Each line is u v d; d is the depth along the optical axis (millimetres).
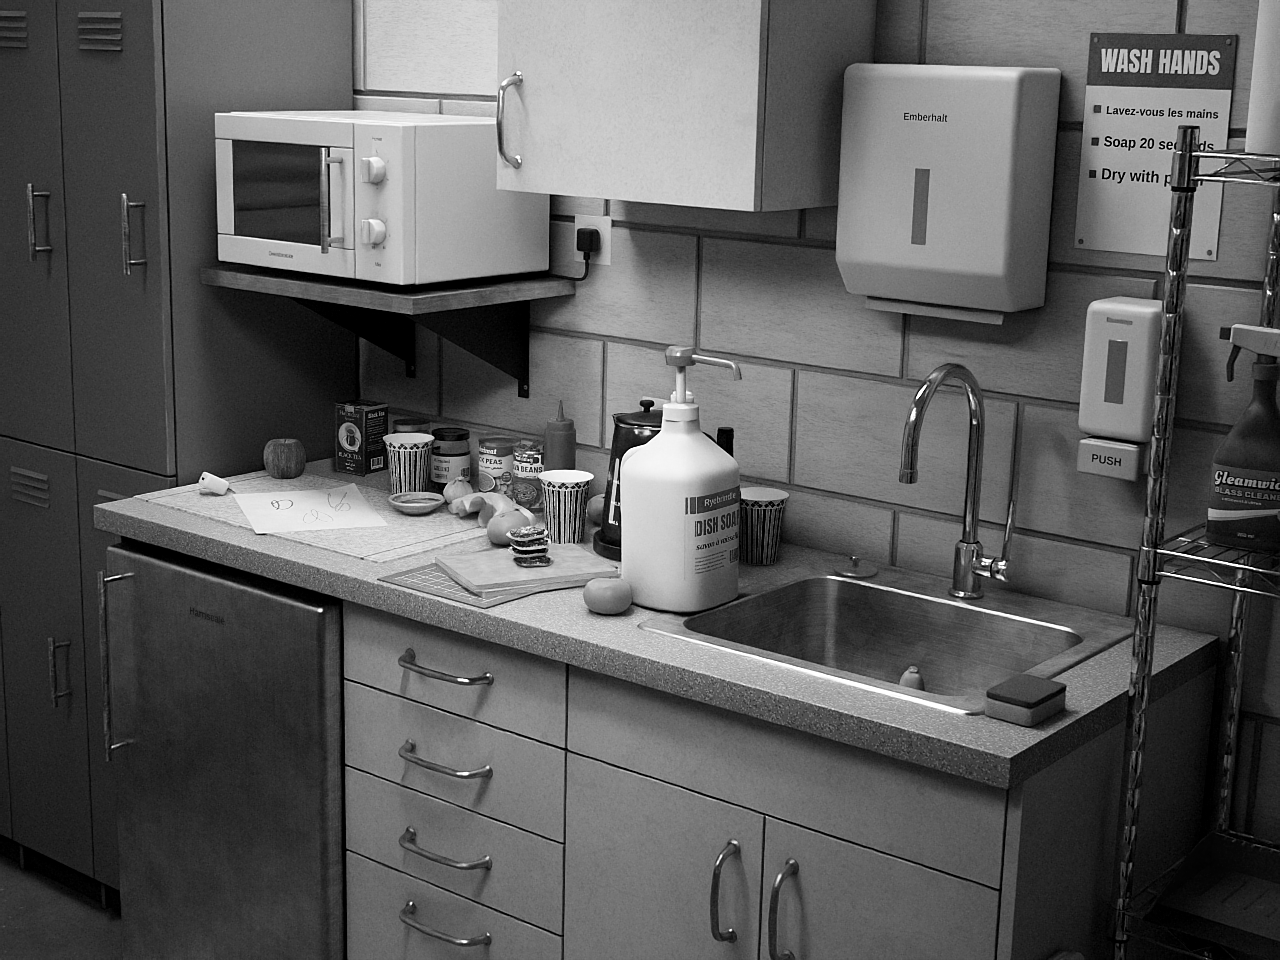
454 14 3343
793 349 2999
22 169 3450
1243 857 2480
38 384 3528
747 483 3100
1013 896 2208
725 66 2631
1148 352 2524
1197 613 2639
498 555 2852
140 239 3263
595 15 2761
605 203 3196
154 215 3227
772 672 2409
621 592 2624
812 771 2365
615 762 2575
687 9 2656
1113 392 2563
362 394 3651
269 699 2968
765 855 2434
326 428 3597
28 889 3783
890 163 2684
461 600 2680
